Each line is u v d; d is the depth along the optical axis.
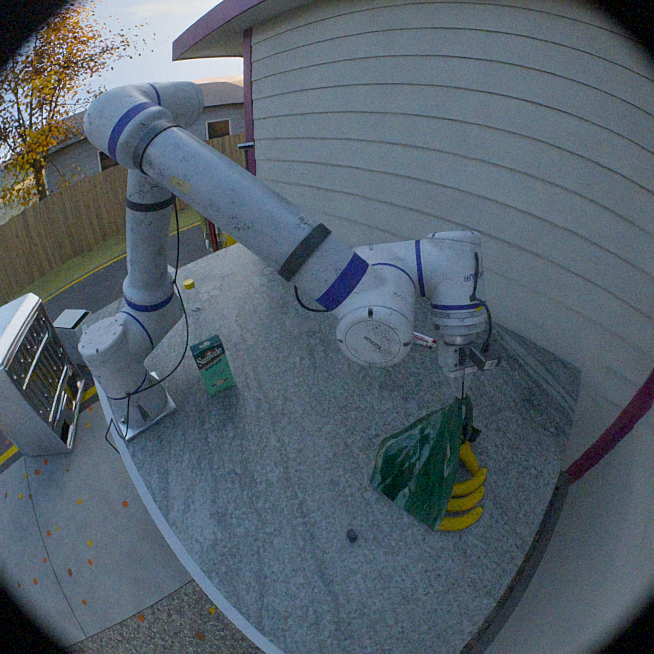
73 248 4.106
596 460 0.993
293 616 0.390
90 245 4.401
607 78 0.369
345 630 0.365
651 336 0.680
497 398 0.836
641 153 0.441
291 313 1.177
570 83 0.503
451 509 0.555
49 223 3.443
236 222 0.349
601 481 0.832
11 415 1.010
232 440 0.739
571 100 0.544
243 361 0.972
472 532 0.525
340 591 0.442
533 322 1.110
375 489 0.639
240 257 1.584
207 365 0.789
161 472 0.638
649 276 0.622
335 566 0.490
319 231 0.367
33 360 1.230
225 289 1.325
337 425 0.787
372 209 1.442
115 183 4.254
